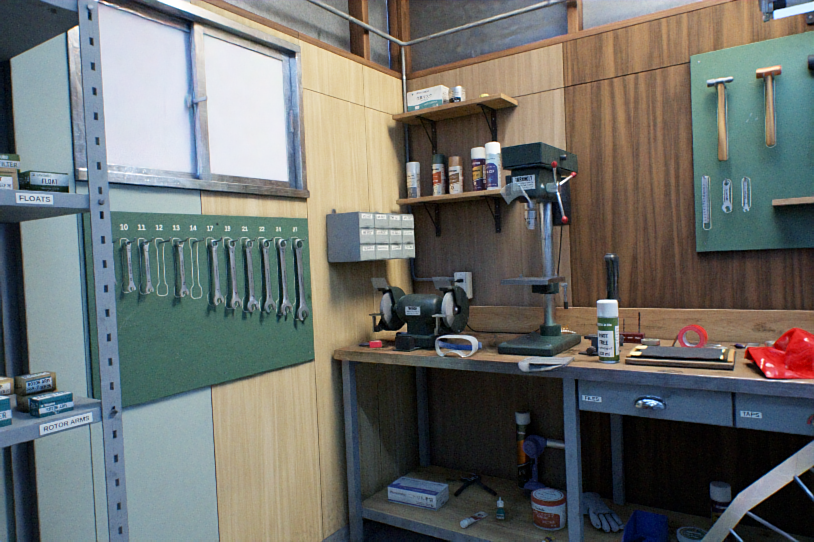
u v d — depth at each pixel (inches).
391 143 111.16
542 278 83.32
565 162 89.40
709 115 85.57
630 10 94.61
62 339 60.56
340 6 104.69
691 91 86.74
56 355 60.03
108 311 47.03
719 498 79.46
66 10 45.15
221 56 79.91
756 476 84.93
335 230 94.03
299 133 90.05
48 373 47.05
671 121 88.97
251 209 82.05
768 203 82.02
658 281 91.07
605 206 95.00
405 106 114.38
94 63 46.46
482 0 108.90
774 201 79.42
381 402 106.62
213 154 78.44
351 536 96.24
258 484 81.98
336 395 96.26
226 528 77.25
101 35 67.22
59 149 60.74
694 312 87.69
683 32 87.46
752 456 85.09
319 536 92.10
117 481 48.21
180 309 71.68
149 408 68.51
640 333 88.04
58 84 60.80
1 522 55.56
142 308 67.51
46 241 59.48
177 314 71.31
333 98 97.33
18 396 46.04
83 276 62.50
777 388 60.99
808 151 79.19
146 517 67.88
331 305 95.73
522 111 102.06
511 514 91.89
